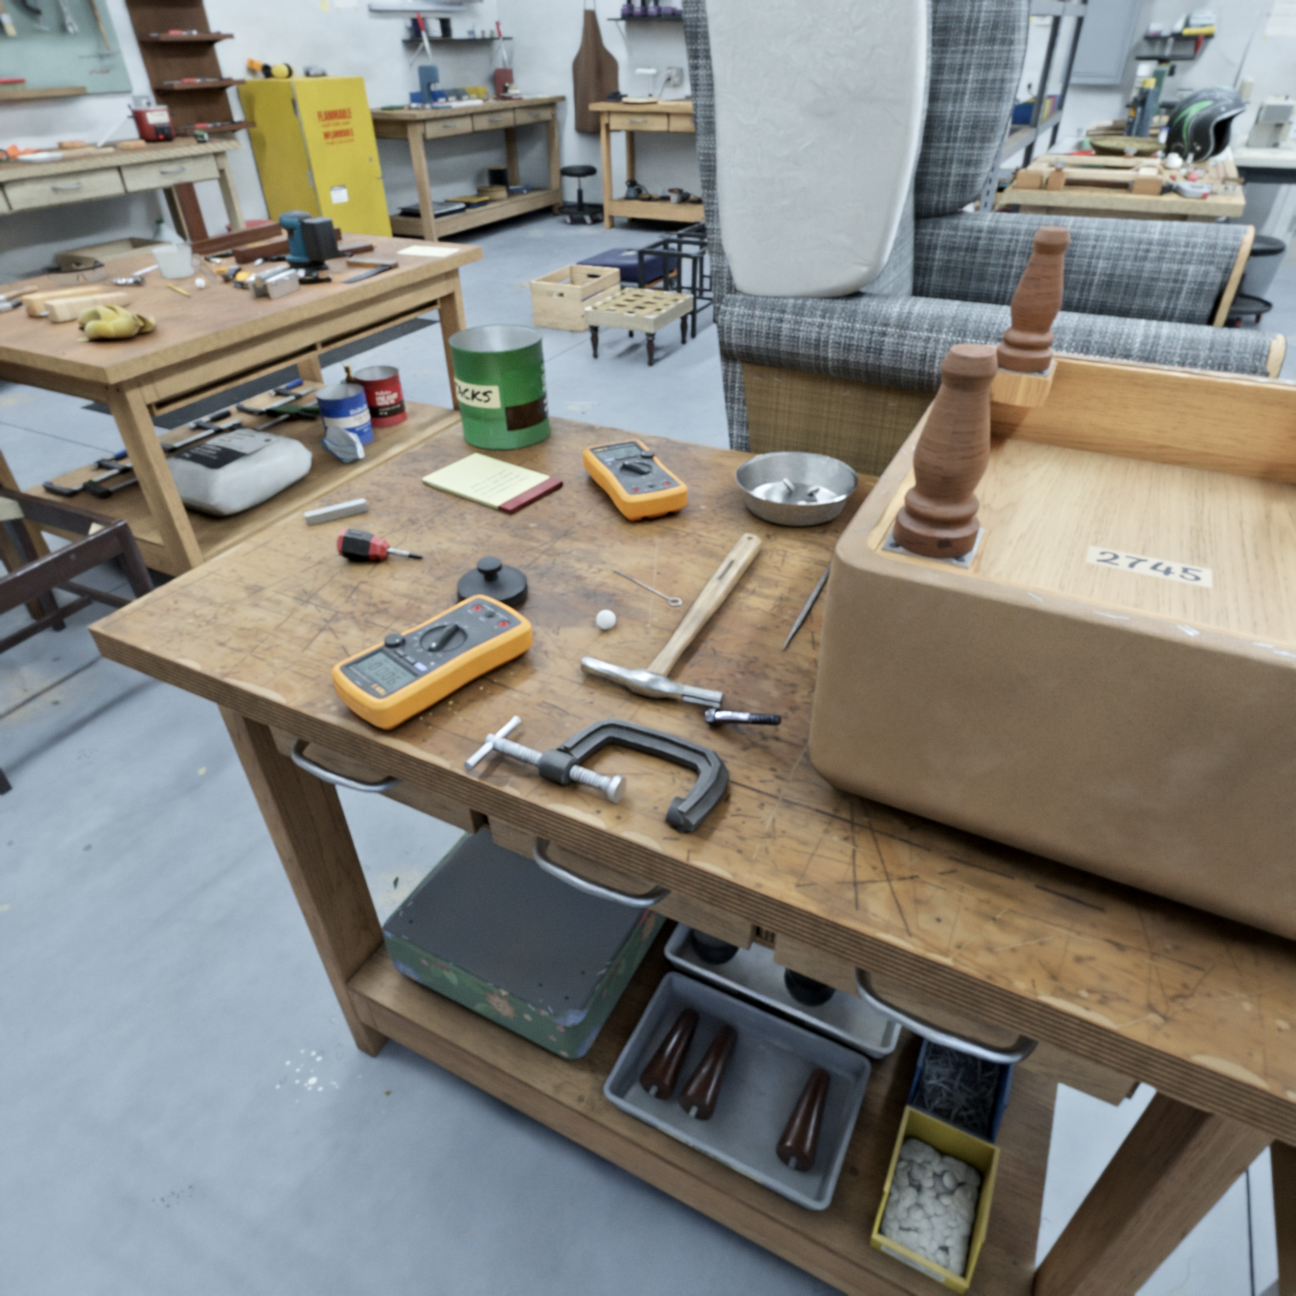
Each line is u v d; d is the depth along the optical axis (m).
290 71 5.186
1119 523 0.744
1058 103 4.408
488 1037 1.185
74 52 4.413
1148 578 0.671
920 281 1.636
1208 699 0.465
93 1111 1.318
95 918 1.606
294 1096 1.333
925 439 0.505
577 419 3.626
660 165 7.083
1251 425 0.793
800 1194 0.985
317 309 2.326
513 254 6.300
